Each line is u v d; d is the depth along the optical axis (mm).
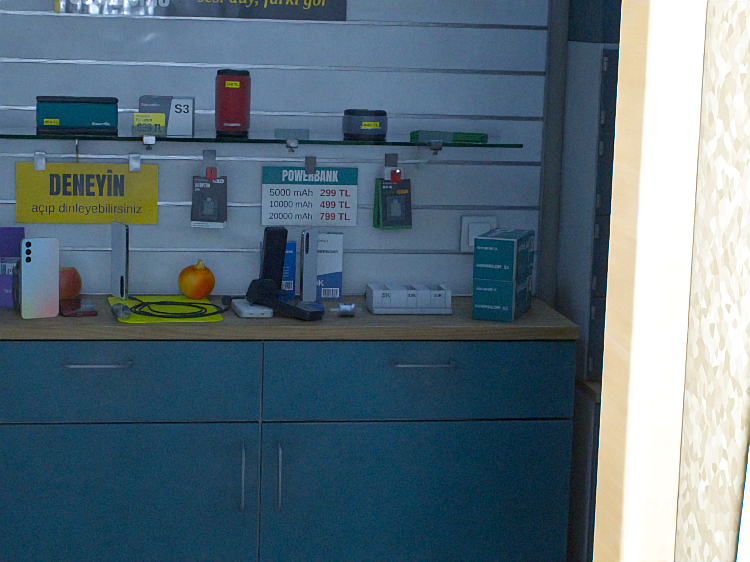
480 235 3564
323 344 3438
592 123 3594
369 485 3498
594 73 3582
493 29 3756
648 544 198
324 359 3443
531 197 3828
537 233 3843
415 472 3509
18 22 3597
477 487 3535
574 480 3707
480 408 3510
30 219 3659
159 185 3695
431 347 3474
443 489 3524
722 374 183
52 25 3608
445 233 3810
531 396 3523
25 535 3404
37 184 3649
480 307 3543
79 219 3675
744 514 171
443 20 3736
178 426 3418
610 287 204
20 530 3400
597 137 3572
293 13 3678
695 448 191
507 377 3509
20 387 3356
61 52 3620
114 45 3635
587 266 3625
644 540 198
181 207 3710
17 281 3460
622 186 199
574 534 3704
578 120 3700
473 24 3756
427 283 3822
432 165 3782
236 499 3459
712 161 186
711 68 187
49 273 3413
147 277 3722
